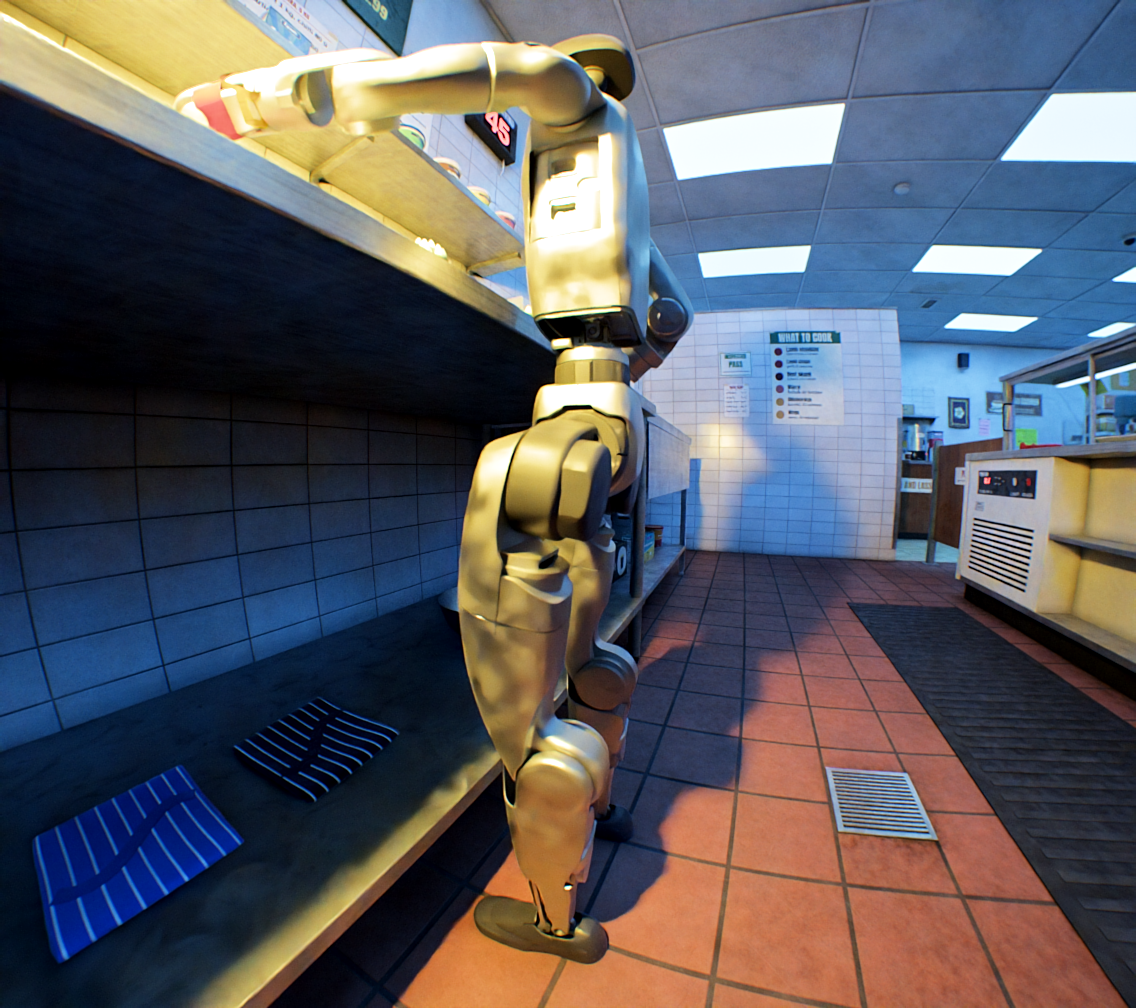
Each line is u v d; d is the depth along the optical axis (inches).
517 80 10.53
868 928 14.58
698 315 127.19
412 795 17.44
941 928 13.26
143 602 21.56
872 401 107.38
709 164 92.39
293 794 15.72
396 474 46.66
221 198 6.87
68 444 16.79
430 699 27.12
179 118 5.18
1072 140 49.53
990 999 9.28
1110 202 60.62
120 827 10.65
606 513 22.31
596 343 16.83
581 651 22.94
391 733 21.90
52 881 7.45
